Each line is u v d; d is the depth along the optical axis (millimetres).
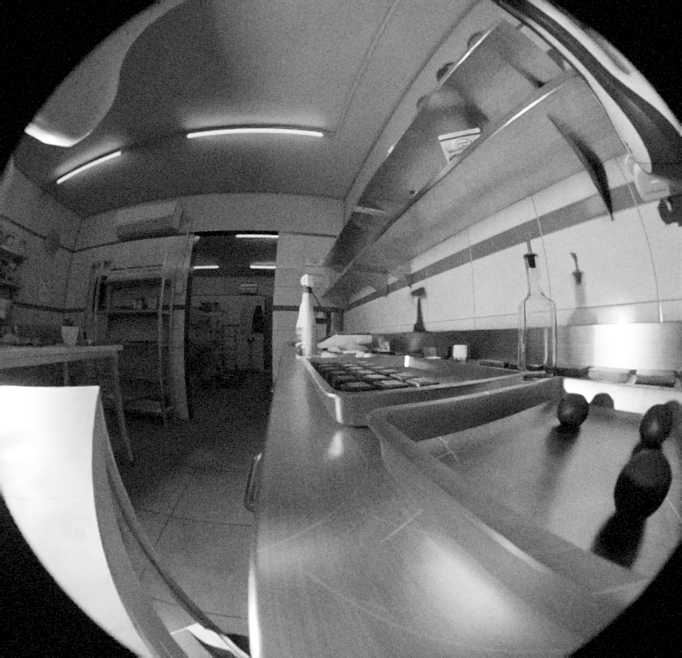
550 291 452
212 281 5762
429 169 838
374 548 55
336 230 2554
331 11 337
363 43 598
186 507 804
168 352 1976
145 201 1834
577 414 107
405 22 402
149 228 1778
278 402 235
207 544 606
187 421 2008
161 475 997
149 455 1167
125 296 1818
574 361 370
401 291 1270
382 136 1446
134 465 960
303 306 718
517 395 155
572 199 335
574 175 304
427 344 988
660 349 156
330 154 1759
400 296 1282
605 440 78
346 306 2368
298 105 1130
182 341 2059
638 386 86
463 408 137
